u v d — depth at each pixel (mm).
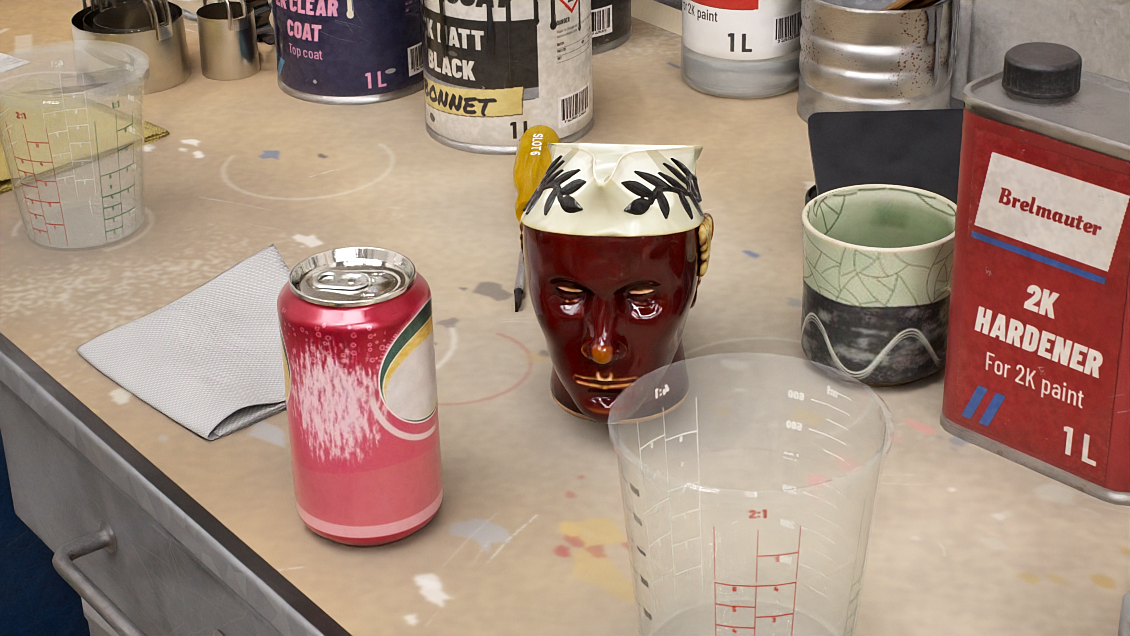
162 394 1020
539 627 848
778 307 1101
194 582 1045
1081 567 877
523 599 866
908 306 991
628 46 1474
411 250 1176
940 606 854
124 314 1112
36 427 1175
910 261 978
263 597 884
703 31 1363
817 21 1298
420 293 867
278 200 1244
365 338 848
